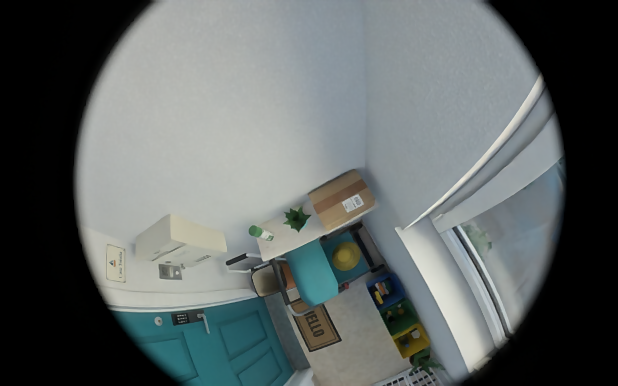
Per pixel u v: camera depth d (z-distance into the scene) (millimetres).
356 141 663
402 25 220
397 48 267
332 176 809
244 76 314
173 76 241
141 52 170
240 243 1022
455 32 147
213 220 691
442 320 614
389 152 535
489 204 337
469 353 389
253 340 1117
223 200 614
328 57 352
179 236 527
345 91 451
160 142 327
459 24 133
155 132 302
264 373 928
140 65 186
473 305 496
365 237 1802
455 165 282
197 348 643
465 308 503
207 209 613
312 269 908
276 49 296
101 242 376
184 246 551
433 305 682
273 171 606
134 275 477
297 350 1369
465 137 231
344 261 1276
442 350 729
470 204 411
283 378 1035
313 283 867
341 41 328
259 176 595
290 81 368
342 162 745
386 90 382
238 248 1081
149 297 485
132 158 308
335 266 1368
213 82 293
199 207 582
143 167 345
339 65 378
